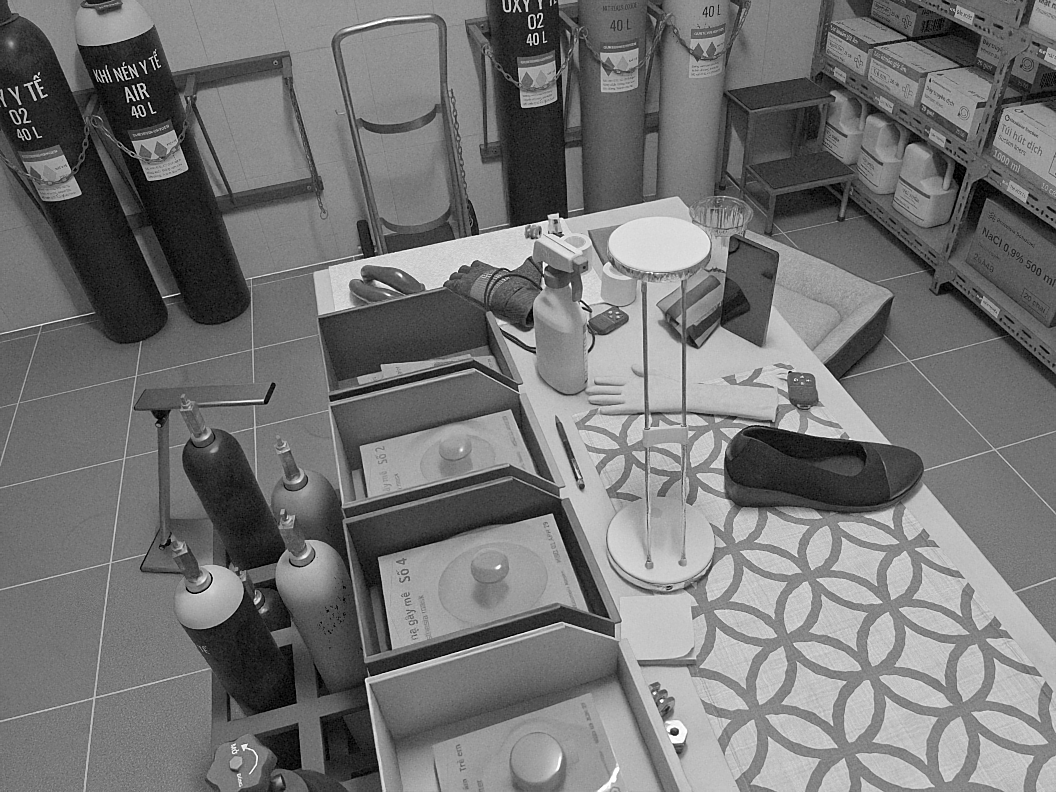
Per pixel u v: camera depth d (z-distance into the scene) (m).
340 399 0.998
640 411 1.091
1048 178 2.135
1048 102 2.251
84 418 2.537
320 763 1.311
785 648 0.827
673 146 2.934
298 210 2.946
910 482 0.942
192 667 1.855
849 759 0.737
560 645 0.751
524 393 1.052
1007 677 0.782
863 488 0.932
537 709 0.796
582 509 0.985
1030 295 2.350
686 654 0.820
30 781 1.668
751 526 0.946
